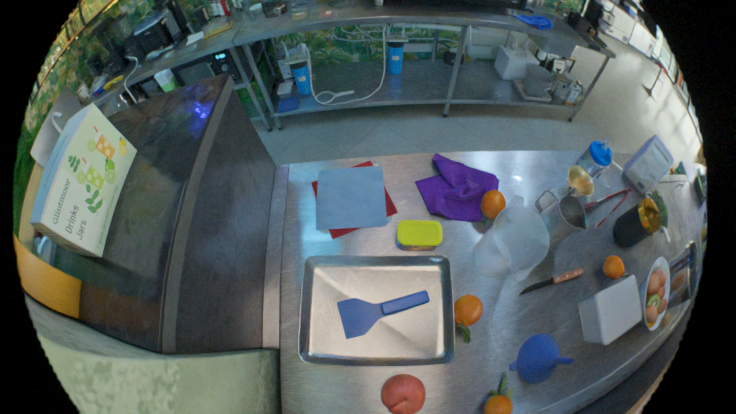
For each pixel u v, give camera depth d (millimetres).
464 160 662
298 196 646
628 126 1851
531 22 1161
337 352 476
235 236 450
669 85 2591
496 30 1710
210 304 342
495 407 352
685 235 460
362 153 1809
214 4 1335
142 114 405
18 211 580
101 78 1297
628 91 2154
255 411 345
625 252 498
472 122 1889
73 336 122
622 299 444
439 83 1840
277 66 2037
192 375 228
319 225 605
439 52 1975
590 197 584
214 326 340
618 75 2317
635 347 369
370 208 614
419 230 532
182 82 1436
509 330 467
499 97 1753
